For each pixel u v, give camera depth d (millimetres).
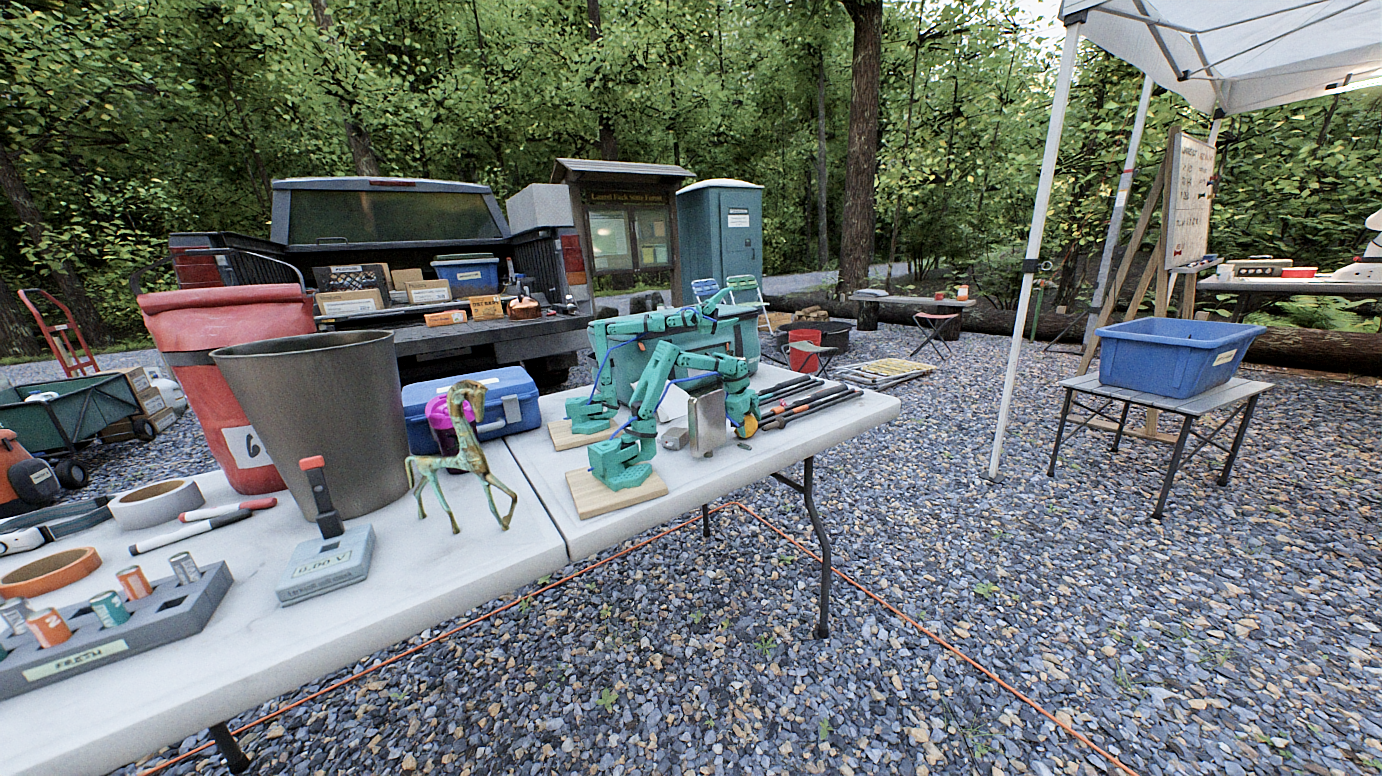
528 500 741
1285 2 2225
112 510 716
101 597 468
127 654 474
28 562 658
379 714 1138
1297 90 2734
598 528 655
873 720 1050
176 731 424
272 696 463
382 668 1274
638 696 1137
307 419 642
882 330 5613
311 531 691
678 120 15372
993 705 1066
